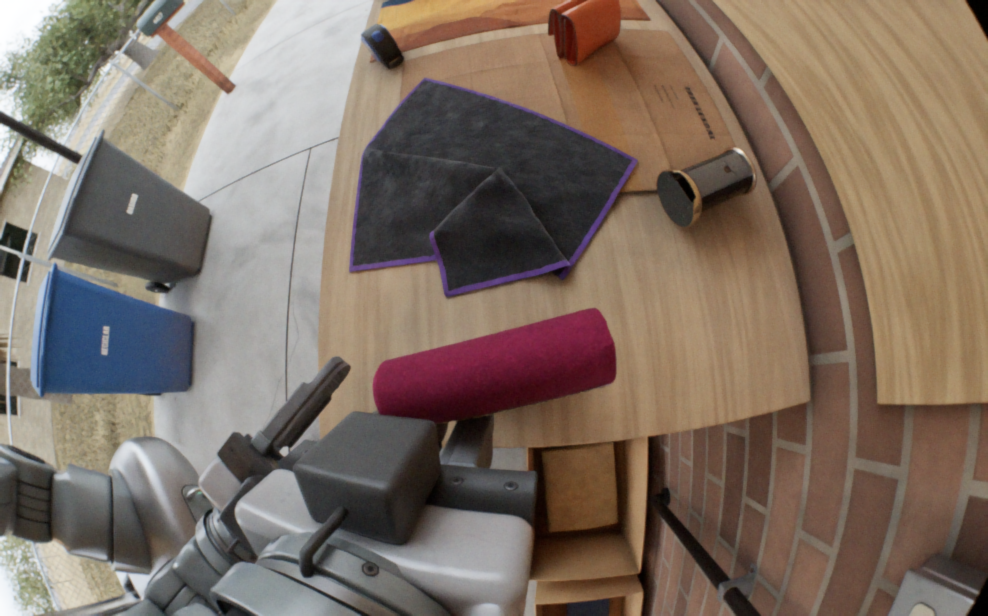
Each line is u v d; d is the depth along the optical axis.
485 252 0.323
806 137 0.186
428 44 0.423
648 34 0.330
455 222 0.322
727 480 0.400
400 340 0.335
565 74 0.346
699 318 0.265
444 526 0.079
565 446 1.004
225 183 1.835
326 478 0.072
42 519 0.104
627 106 0.318
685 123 0.296
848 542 0.109
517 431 0.290
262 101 1.957
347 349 0.349
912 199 0.068
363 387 0.336
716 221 0.275
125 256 1.186
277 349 1.420
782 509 0.239
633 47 0.331
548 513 0.928
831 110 0.127
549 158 0.326
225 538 0.132
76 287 0.833
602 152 0.313
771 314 0.243
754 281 0.254
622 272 0.293
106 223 0.994
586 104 0.331
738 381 0.243
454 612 0.061
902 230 0.085
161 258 1.388
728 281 0.262
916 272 0.076
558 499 0.930
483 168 0.328
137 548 0.201
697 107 0.295
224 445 0.159
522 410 0.293
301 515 0.079
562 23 0.292
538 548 0.900
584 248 0.306
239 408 1.429
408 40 0.438
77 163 0.992
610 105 0.323
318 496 0.073
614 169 0.306
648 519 0.808
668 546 0.609
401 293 0.345
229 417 1.439
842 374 0.178
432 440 0.094
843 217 0.163
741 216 0.267
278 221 1.581
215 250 1.710
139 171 1.164
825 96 0.127
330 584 0.053
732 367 0.247
